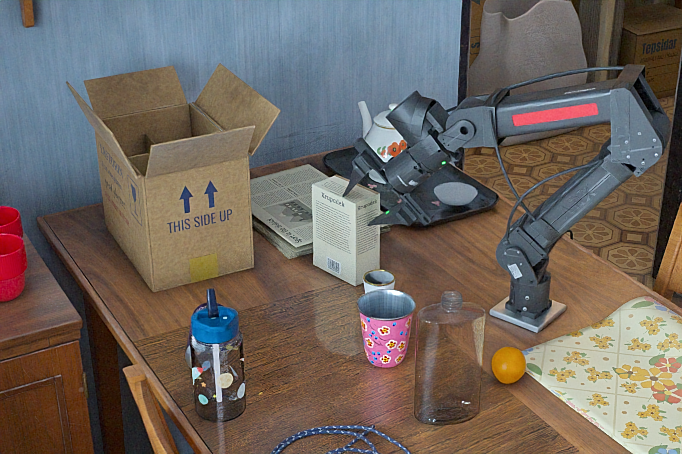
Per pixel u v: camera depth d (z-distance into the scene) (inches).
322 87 90.70
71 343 67.52
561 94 61.76
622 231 142.61
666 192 126.71
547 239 65.41
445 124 65.64
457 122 63.97
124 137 77.86
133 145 78.42
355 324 68.30
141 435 96.02
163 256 71.16
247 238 73.50
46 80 79.20
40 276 71.44
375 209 71.16
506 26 161.64
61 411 68.94
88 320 84.15
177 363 64.74
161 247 70.82
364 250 71.70
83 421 70.23
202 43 83.94
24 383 67.04
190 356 62.90
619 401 60.89
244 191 71.91
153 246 70.53
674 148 123.95
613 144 60.76
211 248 72.55
